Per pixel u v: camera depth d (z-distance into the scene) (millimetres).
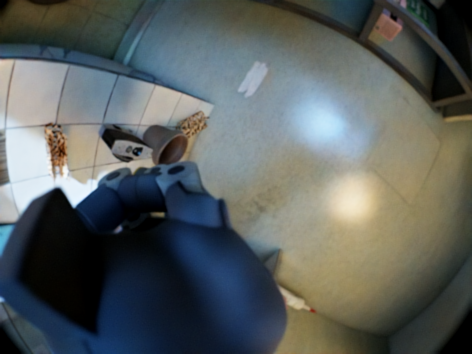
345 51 448
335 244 566
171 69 714
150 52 749
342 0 383
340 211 547
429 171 373
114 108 307
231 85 627
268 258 677
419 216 405
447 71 182
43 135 182
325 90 509
